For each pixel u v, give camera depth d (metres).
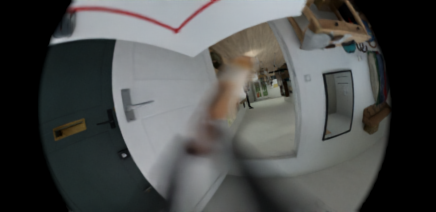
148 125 0.338
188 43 0.379
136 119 0.288
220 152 0.815
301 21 0.311
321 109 0.447
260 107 5.615
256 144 1.853
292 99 3.887
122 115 0.236
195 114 0.622
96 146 0.204
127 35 0.153
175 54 0.524
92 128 0.204
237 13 0.221
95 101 0.248
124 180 0.298
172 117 0.462
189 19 0.221
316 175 0.421
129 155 0.407
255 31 1.052
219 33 0.352
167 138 0.411
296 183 0.542
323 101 0.423
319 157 0.459
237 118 3.414
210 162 0.661
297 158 0.629
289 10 0.139
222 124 0.919
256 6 0.172
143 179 0.438
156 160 0.322
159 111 0.393
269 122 2.805
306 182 0.452
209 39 0.390
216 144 0.780
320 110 0.455
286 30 0.447
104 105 0.315
